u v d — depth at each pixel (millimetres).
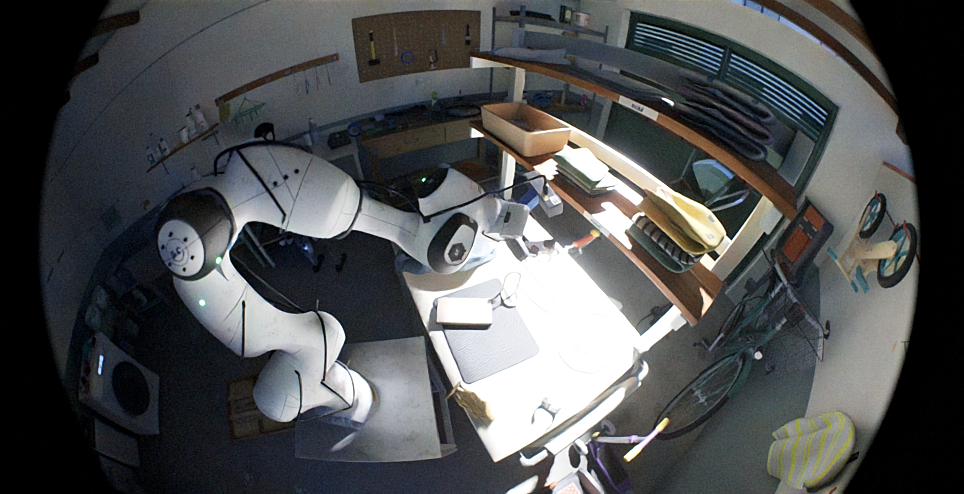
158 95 750
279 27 1167
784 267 898
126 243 1023
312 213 276
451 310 839
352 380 521
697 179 1497
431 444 565
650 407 1248
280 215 256
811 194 824
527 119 919
